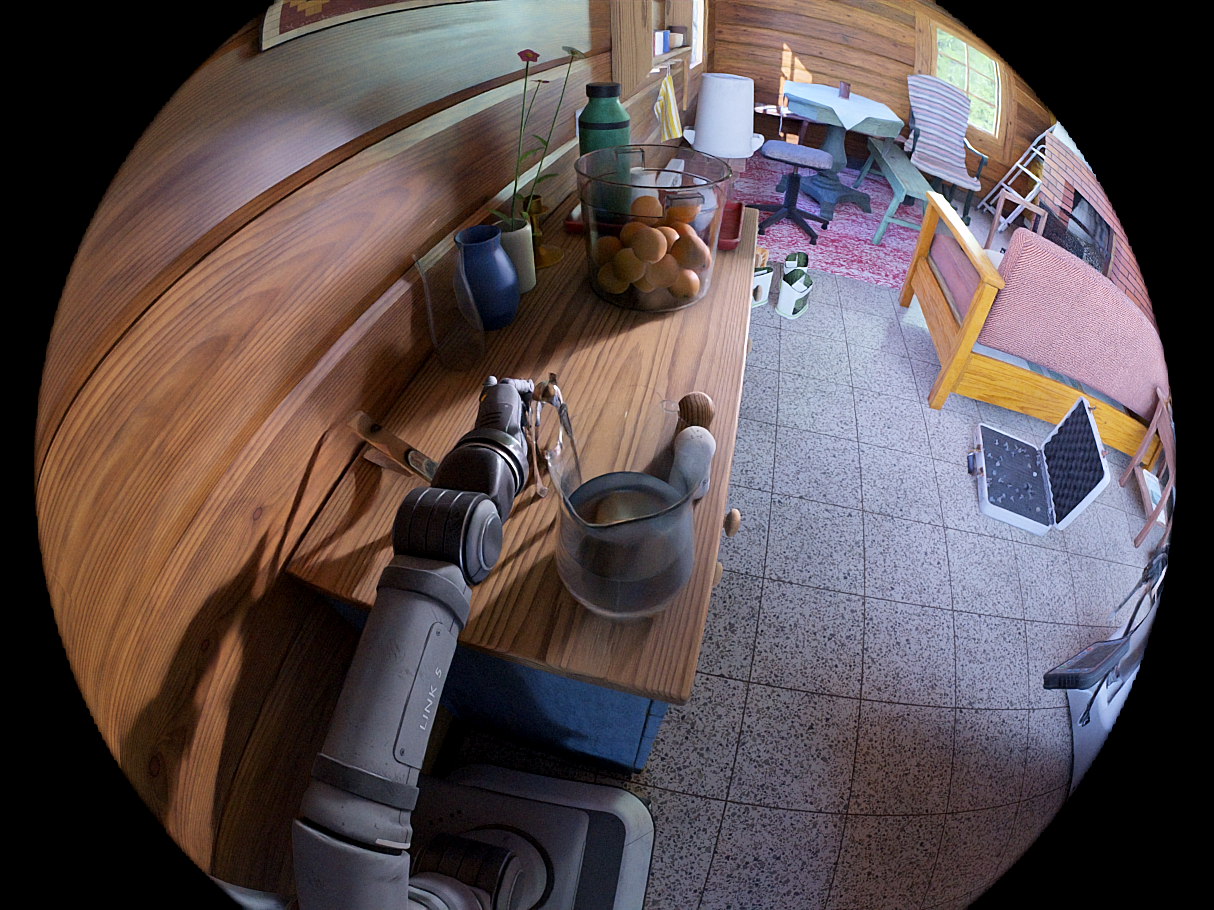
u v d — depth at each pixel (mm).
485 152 689
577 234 921
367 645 267
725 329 709
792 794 976
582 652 419
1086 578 1230
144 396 278
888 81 3037
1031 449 1558
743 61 3372
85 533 225
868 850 853
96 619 230
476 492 344
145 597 299
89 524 230
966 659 1137
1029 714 987
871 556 1374
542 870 507
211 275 319
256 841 397
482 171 699
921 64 2732
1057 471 1394
